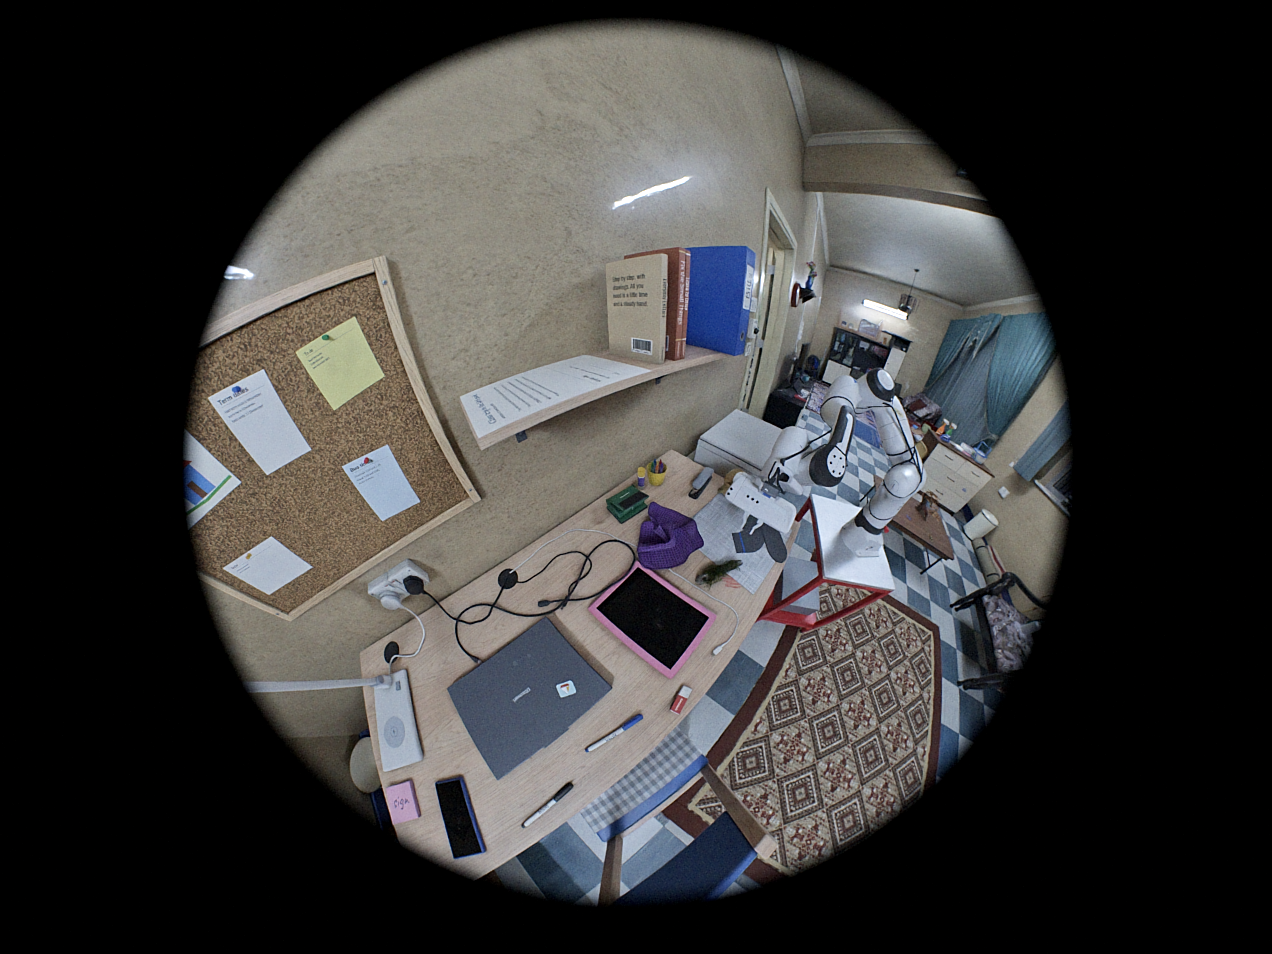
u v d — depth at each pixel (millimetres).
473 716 230
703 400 1043
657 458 975
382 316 172
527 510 589
